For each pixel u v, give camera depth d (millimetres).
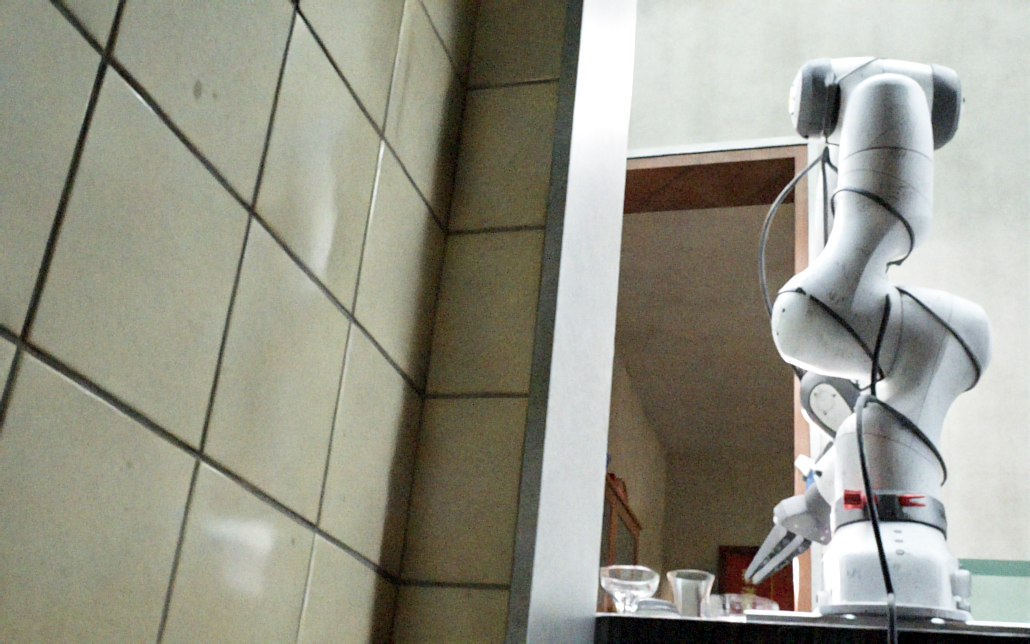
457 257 1017
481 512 908
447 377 969
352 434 832
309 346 772
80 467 545
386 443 890
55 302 532
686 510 6907
